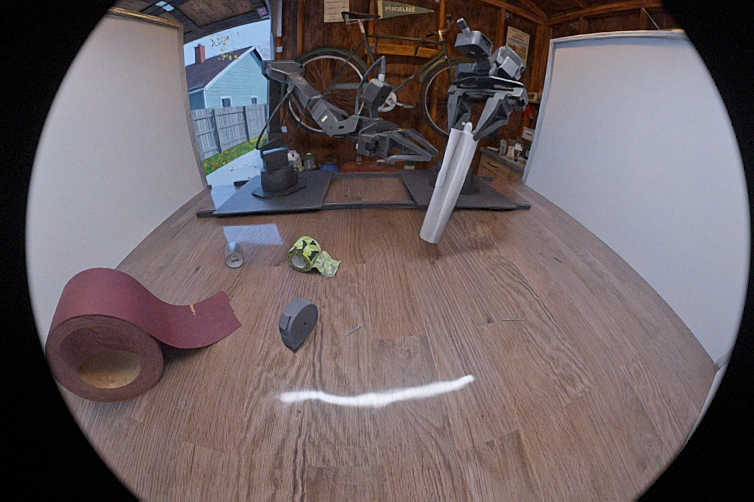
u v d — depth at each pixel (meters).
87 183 0.230
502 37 1.320
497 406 0.215
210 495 0.087
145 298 0.202
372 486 0.140
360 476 0.149
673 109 0.227
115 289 0.148
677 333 0.225
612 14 0.544
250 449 0.152
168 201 0.582
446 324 0.332
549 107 0.748
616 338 0.268
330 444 0.177
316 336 0.302
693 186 0.224
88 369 0.089
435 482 0.143
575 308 0.344
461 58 1.250
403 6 1.215
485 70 0.275
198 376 0.209
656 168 0.338
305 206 0.603
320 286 0.389
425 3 1.201
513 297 0.379
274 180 0.655
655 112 0.290
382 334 0.314
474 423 0.200
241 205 0.604
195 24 0.813
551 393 0.216
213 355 0.243
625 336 0.266
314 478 0.140
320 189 0.713
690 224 0.245
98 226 0.279
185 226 0.537
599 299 0.358
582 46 0.457
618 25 0.568
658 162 0.327
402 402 0.228
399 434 0.193
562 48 0.554
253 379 0.229
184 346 0.215
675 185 0.283
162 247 0.439
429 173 0.918
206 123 5.229
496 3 1.112
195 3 0.618
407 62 1.542
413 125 1.901
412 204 0.670
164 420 0.138
